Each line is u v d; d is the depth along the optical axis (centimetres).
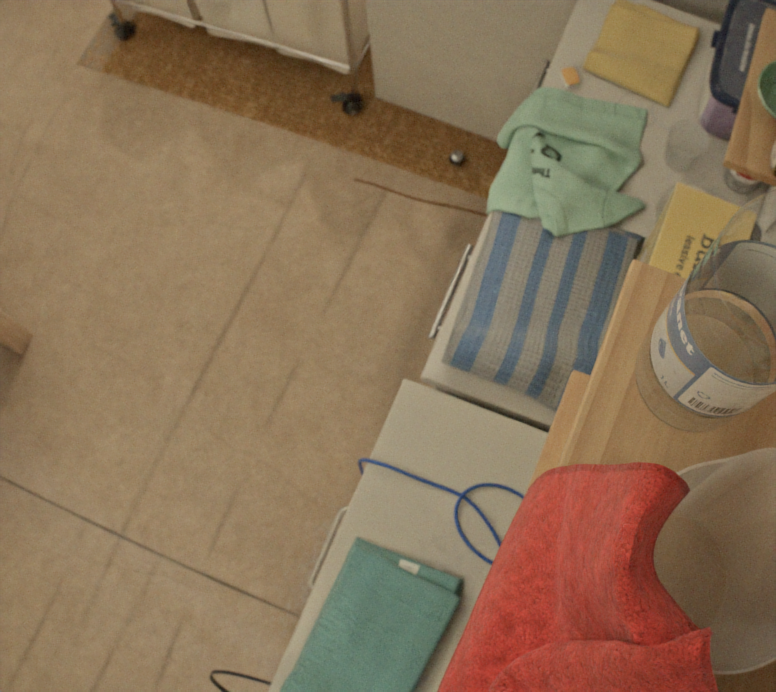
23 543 215.3
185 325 230.5
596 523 52.3
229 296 232.3
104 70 254.2
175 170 243.8
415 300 230.0
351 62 224.4
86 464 220.8
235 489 217.7
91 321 231.9
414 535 124.6
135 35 257.4
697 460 63.5
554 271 138.2
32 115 251.5
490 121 233.7
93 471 220.2
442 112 239.7
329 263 233.9
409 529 124.9
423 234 235.2
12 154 248.0
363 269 233.0
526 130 146.2
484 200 237.4
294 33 226.7
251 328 229.6
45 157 247.1
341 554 124.2
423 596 120.1
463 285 140.4
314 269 233.6
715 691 44.1
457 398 130.4
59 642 207.8
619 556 47.0
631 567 46.6
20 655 207.0
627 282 67.7
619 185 142.8
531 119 146.3
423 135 243.1
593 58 148.3
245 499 216.9
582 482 57.2
